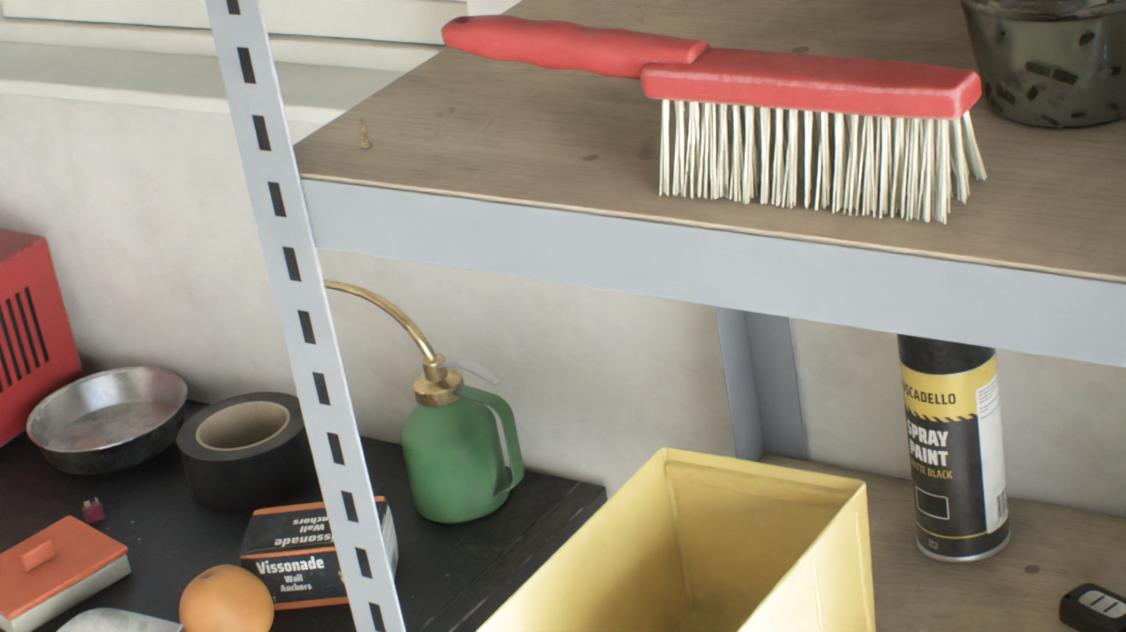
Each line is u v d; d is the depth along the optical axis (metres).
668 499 1.490
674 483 1.487
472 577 1.727
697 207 1.056
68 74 1.969
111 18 2.007
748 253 1.030
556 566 1.385
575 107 1.195
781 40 1.236
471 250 1.128
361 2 1.826
